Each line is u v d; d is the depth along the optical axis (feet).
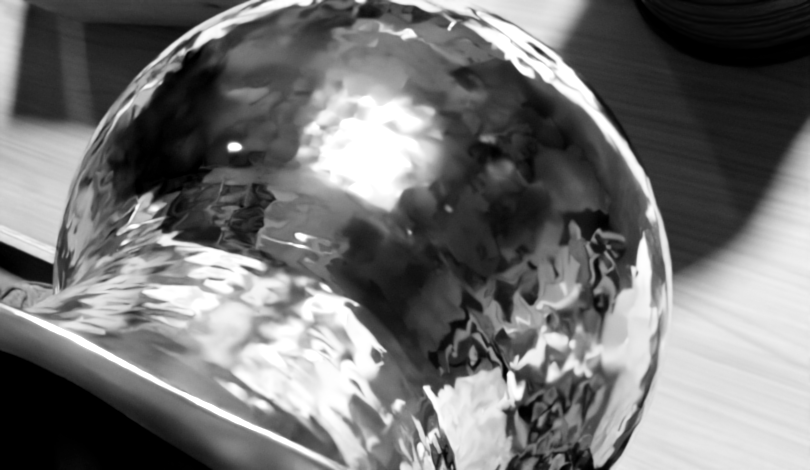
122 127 0.597
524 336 0.521
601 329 0.548
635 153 0.604
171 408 0.221
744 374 1.440
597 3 1.533
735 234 1.439
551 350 0.533
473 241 0.508
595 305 0.543
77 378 0.238
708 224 1.458
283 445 0.213
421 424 0.455
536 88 0.550
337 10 0.566
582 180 0.541
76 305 0.394
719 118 1.444
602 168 0.554
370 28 0.550
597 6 1.533
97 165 0.607
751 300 1.431
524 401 0.532
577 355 0.543
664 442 1.504
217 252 0.464
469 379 0.497
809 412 1.396
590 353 0.548
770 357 1.420
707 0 1.208
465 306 0.502
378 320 0.464
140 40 2.035
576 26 1.552
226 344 0.383
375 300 0.469
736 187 1.436
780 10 1.227
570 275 0.531
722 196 1.446
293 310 0.431
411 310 0.479
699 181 1.463
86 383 0.237
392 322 0.469
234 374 0.365
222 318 0.402
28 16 2.208
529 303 0.521
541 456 0.560
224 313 0.406
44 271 2.194
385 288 0.477
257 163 0.516
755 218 1.424
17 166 2.246
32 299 1.955
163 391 0.216
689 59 1.464
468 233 0.508
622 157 0.574
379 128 0.516
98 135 0.632
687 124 1.469
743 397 1.441
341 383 0.409
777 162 1.405
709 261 1.459
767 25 1.271
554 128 0.542
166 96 0.576
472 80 0.535
